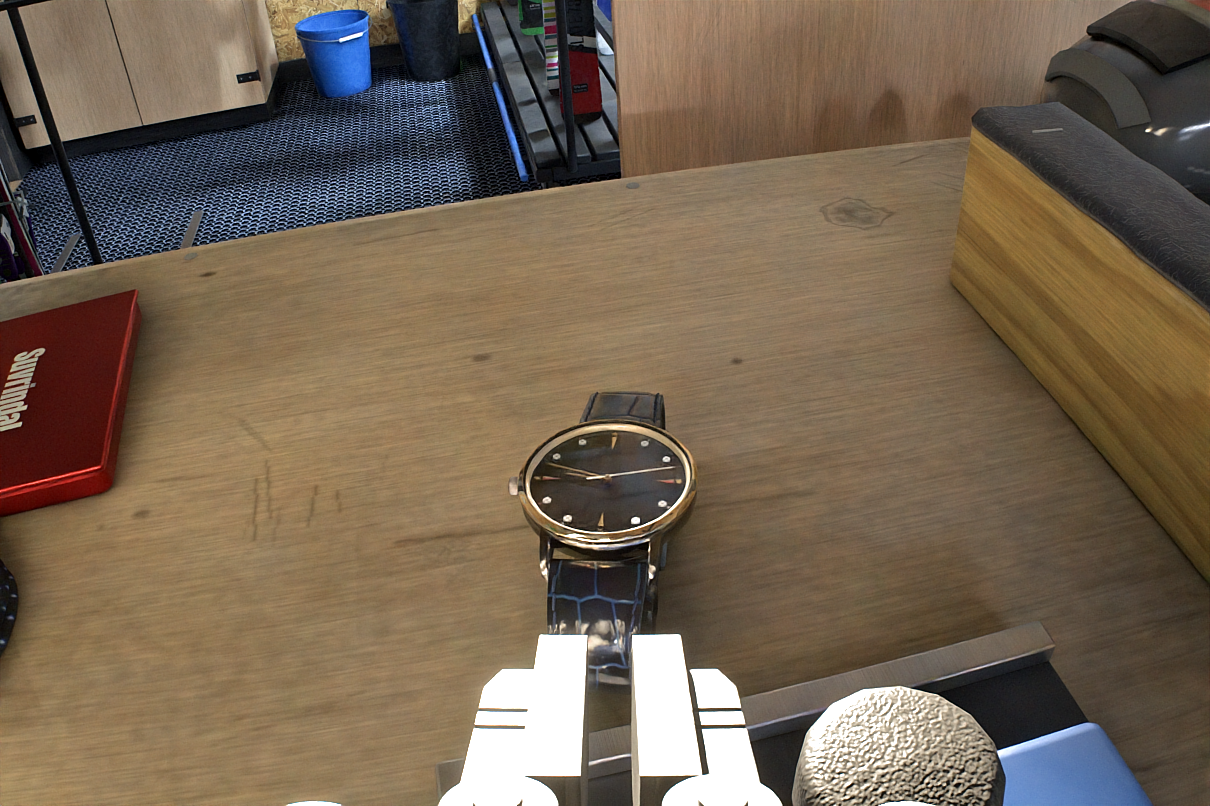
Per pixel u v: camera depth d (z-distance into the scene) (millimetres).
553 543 194
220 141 3120
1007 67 931
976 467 263
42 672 223
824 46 885
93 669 224
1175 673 202
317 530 260
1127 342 241
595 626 183
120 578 249
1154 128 329
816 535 247
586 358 317
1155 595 221
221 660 225
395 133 3024
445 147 2898
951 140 445
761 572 238
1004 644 198
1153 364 232
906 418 282
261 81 3117
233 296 368
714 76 884
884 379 298
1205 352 211
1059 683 195
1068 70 364
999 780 115
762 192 408
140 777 199
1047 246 273
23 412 294
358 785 197
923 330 318
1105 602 221
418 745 204
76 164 3108
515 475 274
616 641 182
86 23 2856
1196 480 221
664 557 230
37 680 221
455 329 337
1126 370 244
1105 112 344
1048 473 258
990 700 193
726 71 883
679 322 331
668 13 840
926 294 336
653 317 335
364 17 3354
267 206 2663
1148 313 231
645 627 212
